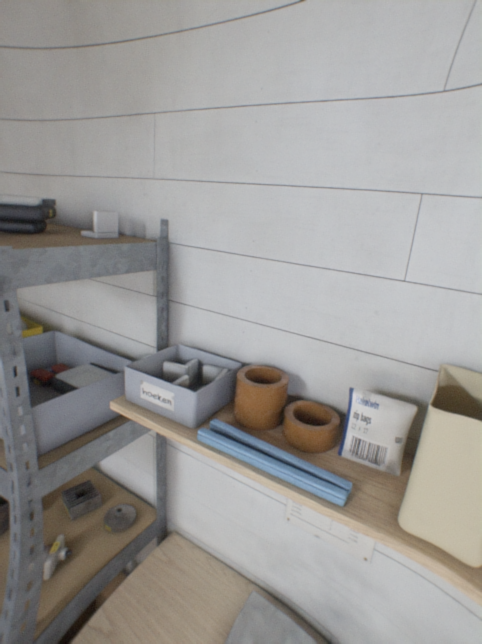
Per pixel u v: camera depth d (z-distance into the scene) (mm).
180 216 840
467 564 470
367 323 666
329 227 665
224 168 753
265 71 663
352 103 599
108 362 1000
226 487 957
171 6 736
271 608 893
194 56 732
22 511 698
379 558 761
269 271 749
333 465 628
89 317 1110
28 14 945
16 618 767
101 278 1039
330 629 874
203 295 856
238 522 963
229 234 781
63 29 901
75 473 786
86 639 866
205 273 839
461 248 563
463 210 550
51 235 800
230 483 946
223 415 749
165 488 1098
